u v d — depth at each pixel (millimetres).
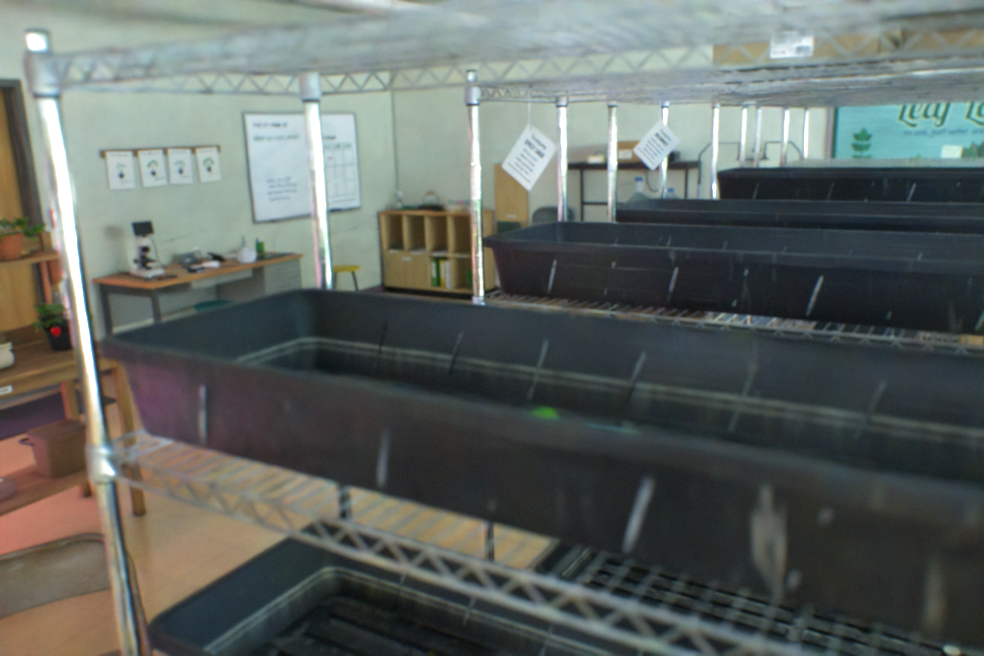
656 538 695
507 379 1146
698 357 999
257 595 1294
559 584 690
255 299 1257
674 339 1015
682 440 645
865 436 908
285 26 713
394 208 9140
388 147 8951
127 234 6328
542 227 2110
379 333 1260
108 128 6111
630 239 2067
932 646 1819
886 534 588
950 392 861
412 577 1340
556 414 1003
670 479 668
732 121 7101
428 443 799
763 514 634
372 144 8716
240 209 7261
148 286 5723
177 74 797
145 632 2089
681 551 686
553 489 736
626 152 7292
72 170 5902
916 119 6361
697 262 1629
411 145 8925
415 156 8928
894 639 1856
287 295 1310
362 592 1401
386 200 9006
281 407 900
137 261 6094
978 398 848
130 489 3854
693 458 631
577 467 714
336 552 1421
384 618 1335
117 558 1058
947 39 1479
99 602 3161
